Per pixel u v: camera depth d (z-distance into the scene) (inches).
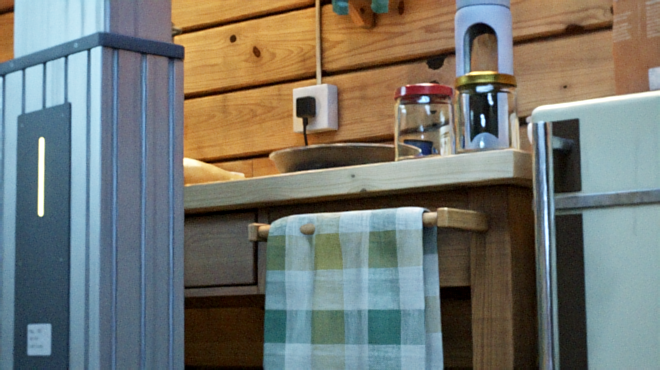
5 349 56.55
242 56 103.30
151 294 53.26
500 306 59.17
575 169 55.85
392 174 61.55
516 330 59.01
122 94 53.21
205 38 105.96
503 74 60.12
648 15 58.59
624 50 59.53
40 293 54.60
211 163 105.32
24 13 58.55
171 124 54.99
